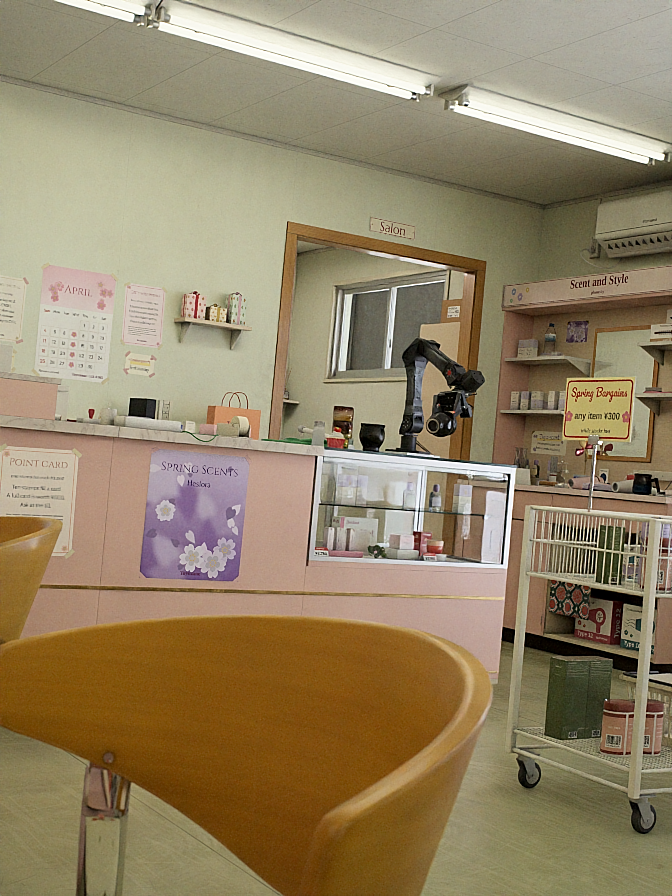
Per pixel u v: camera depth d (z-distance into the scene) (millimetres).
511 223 7464
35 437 3962
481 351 7376
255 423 6298
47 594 3997
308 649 1018
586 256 7239
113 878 1043
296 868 955
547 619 6631
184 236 6384
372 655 977
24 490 3947
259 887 2580
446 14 4621
